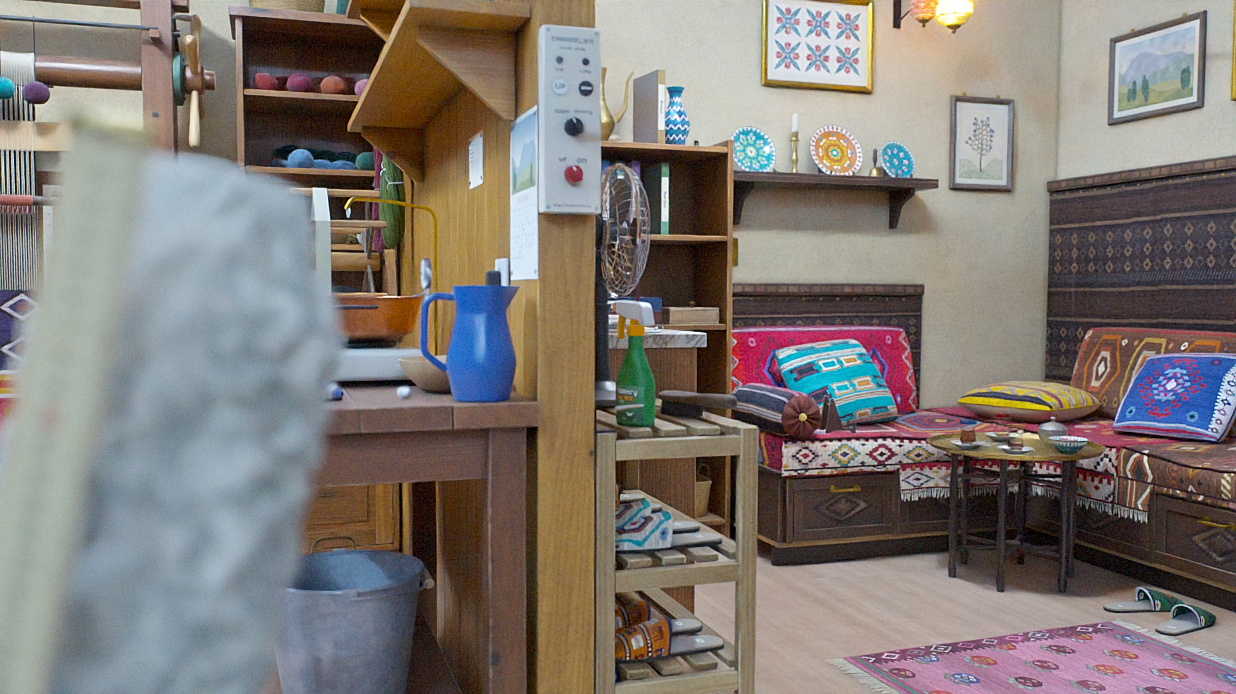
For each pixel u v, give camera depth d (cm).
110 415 38.3
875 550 380.7
